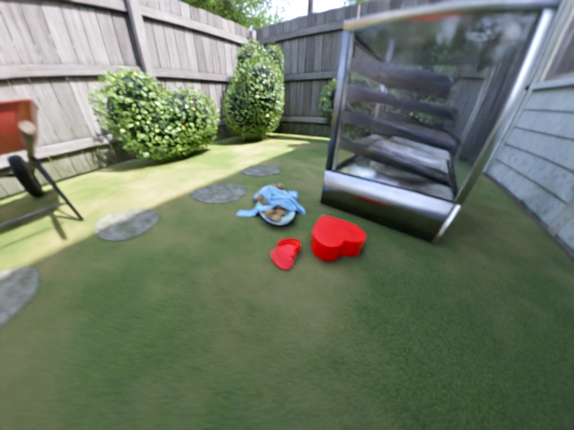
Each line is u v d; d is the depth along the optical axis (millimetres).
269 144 2667
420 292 539
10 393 307
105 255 706
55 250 730
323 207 1017
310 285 582
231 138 3282
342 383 359
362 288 564
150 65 1768
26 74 1126
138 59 1745
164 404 329
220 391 352
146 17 1643
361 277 601
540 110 1004
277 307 520
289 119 3172
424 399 320
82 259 685
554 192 787
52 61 1239
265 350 422
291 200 962
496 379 327
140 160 2113
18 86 1131
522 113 1201
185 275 623
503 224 841
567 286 497
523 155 1109
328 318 486
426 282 569
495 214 929
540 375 314
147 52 1699
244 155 2099
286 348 425
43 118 1326
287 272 630
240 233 826
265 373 381
